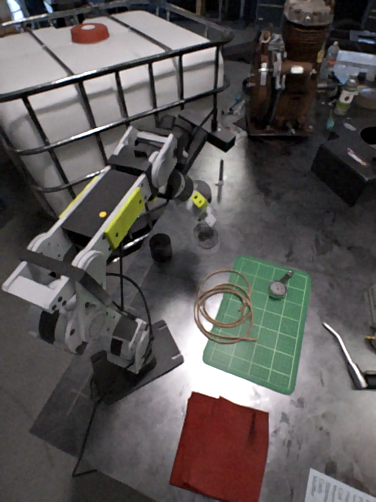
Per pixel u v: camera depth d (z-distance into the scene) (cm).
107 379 63.5
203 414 59.3
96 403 60.2
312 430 58.4
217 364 66.4
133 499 117.2
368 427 58.7
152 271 82.7
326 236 90.9
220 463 54.2
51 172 124.1
